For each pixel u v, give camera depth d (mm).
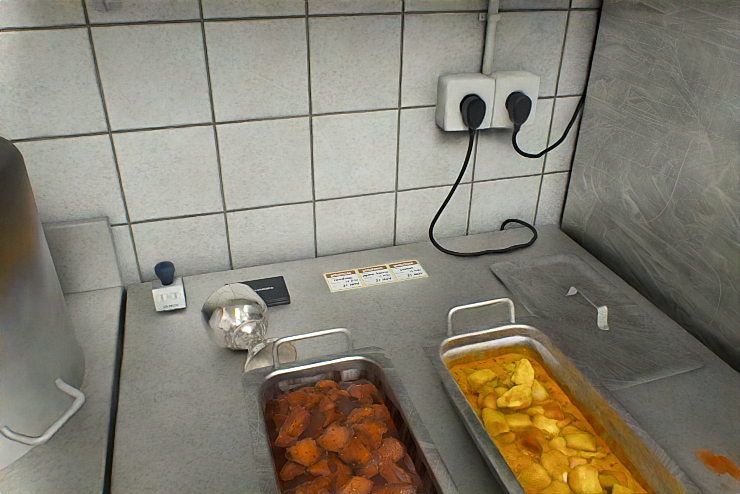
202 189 916
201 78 835
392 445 587
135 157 860
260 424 595
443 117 947
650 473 570
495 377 710
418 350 802
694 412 701
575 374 679
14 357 601
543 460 602
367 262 1006
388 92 933
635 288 973
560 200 1150
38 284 632
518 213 1133
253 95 870
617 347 807
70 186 851
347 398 646
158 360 775
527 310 887
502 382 713
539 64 990
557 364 711
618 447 611
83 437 656
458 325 852
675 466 552
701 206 816
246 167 921
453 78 924
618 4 916
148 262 948
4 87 762
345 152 960
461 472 623
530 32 956
